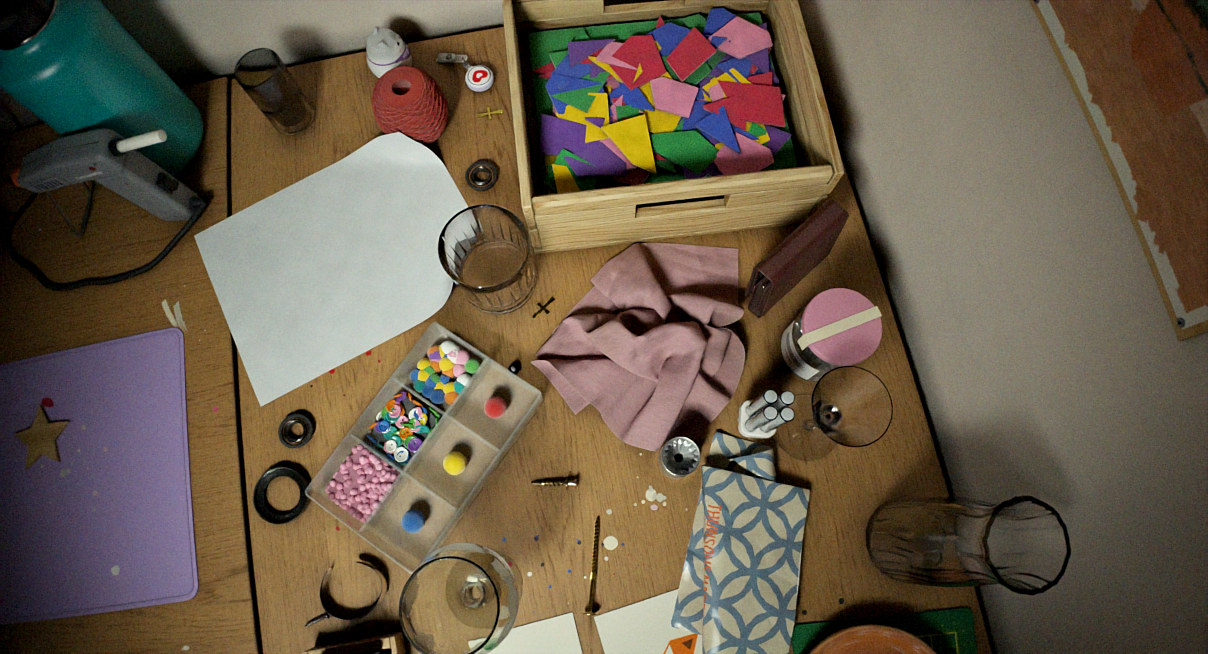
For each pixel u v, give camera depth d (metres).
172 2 0.649
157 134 0.560
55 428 0.633
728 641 0.582
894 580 0.622
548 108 0.689
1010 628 0.595
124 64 0.582
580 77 0.686
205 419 0.647
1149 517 0.408
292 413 0.651
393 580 0.612
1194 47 0.309
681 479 0.644
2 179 0.715
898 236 0.683
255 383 0.658
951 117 0.551
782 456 0.652
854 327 0.585
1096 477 0.455
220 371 0.661
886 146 0.670
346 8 0.723
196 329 0.672
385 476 0.619
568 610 0.610
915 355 0.695
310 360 0.665
